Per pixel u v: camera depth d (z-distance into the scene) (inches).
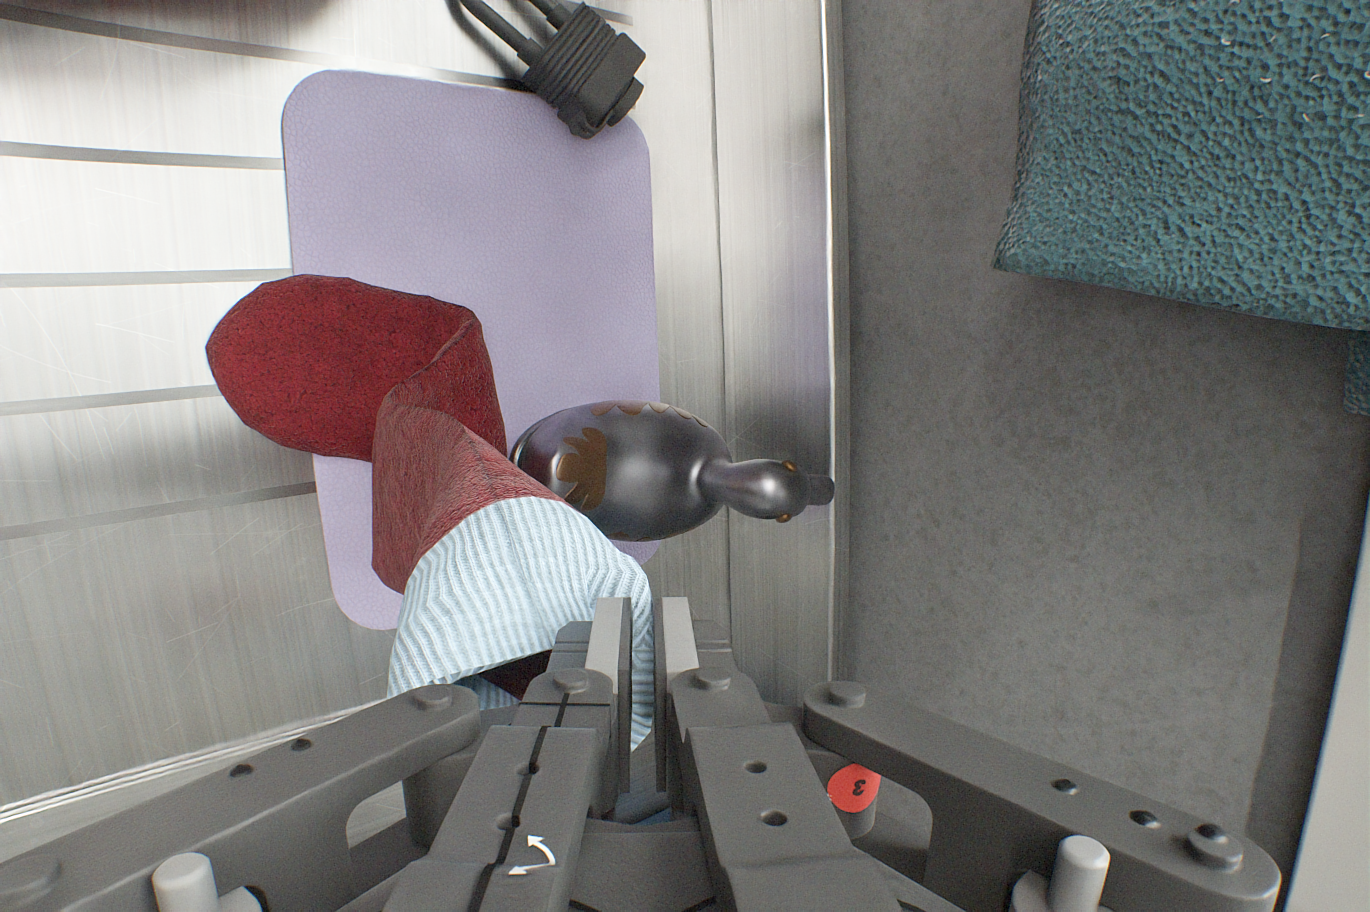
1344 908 9.14
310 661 12.28
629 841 2.81
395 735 3.45
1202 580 10.75
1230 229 6.96
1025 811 2.92
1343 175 6.06
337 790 3.07
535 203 13.60
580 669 4.15
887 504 15.62
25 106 8.76
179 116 9.88
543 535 5.97
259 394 10.94
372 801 13.04
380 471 10.45
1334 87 5.85
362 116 11.42
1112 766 12.32
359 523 12.44
